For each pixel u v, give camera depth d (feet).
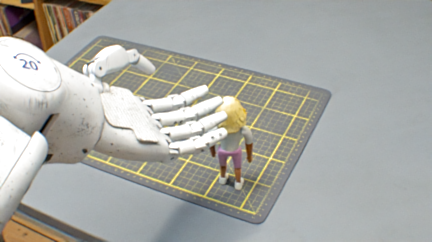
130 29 3.427
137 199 2.311
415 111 2.730
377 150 2.512
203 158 2.490
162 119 1.878
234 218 2.221
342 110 2.749
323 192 2.318
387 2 3.677
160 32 3.385
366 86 2.905
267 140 2.575
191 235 2.156
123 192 2.344
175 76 2.995
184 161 2.478
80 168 2.462
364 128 2.637
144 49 3.220
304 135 2.596
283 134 2.606
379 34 3.332
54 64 1.407
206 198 2.300
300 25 3.419
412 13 3.556
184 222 2.210
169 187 2.354
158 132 1.773
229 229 2.177
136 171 2.432
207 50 3.207
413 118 2.687
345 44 3.239
